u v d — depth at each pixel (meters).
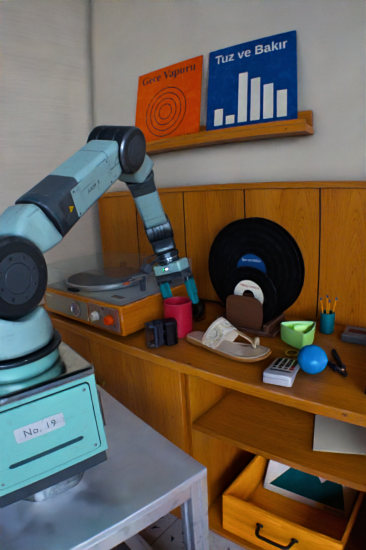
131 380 0.970
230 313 1.003
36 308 0.479
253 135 0.964
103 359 1.035
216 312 1.150
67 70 1.333
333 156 0.907
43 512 0.467
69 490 0.520
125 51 1.280
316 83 0.879
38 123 1.277
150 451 0.625
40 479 0.451
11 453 0.414
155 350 0.887
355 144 0.860
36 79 1.229
